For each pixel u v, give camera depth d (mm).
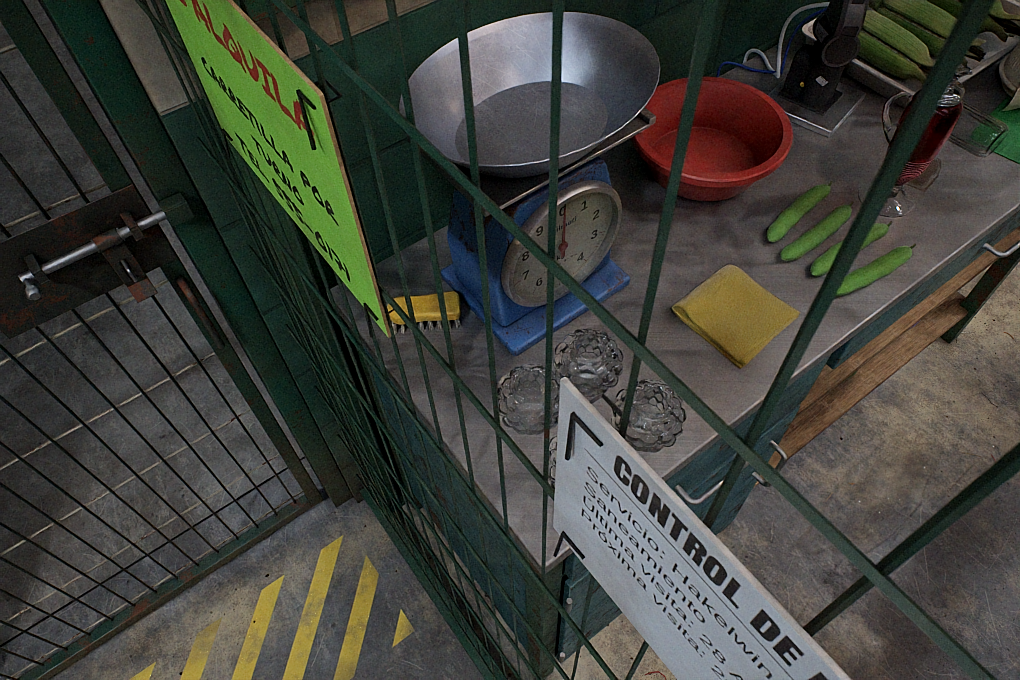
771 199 1266
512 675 1642
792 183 1286
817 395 1491
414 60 1073
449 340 464
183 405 2061
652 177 1304
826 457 1923
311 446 1617
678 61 1470
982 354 2093
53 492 1922
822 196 1246
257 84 485
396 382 1076
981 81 1430
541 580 605
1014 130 1345
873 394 2027
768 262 1185
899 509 1839
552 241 272
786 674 277
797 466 1911
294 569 1789
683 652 366
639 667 1645
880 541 1794
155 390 2092
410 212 1281
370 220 1234
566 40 966
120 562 1811
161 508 1888
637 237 1223
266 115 511
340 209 476
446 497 1367
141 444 1995
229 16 453
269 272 1066
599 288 1138
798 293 1148
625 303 1145
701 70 167
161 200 995
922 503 1847
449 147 894
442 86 921
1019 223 1387
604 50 954
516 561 1121
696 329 1112
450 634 1694
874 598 1718
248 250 1117
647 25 1340
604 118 936
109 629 1644
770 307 1125
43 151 2687
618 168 1319
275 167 581
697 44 162
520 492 971
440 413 1042
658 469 984
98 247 962
